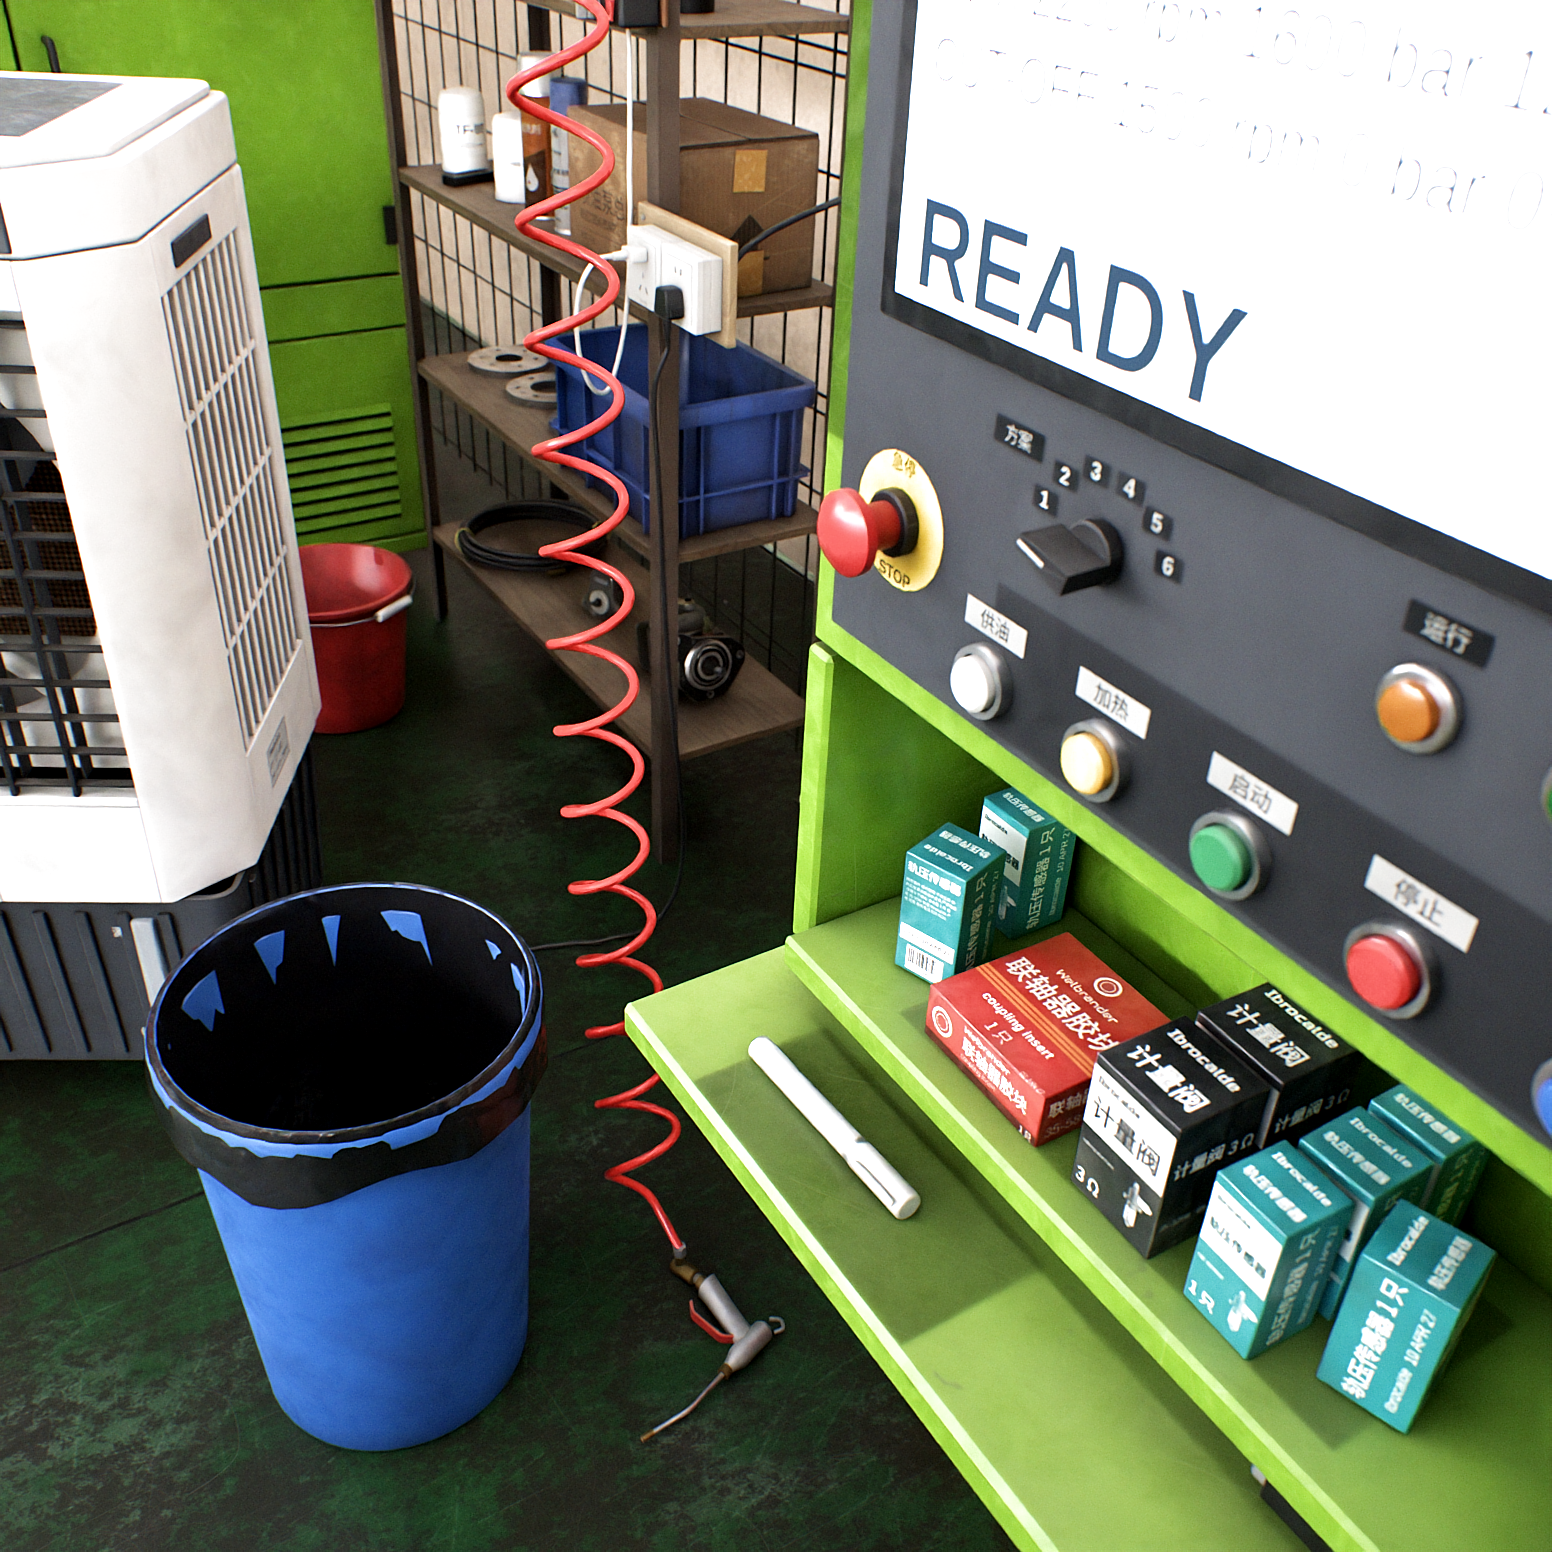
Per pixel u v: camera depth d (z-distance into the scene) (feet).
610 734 5.279
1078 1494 2.145
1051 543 1.882
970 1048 2.532
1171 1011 2.731
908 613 2.322
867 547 2.180
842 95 9.048
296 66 8.590
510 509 9.791
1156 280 1.702
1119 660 1.941
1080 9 1.693
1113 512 1.878
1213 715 1.823
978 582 2.151
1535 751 1.467
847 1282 2.435
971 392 2.052
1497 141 1.328
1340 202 1.476
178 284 4.978
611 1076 6.598
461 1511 4.926
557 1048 6.731
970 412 2.065
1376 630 1.588
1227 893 1.852
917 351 2.130
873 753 2.759
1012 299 1.914
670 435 6.632
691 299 5.725
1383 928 1.657
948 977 2.718
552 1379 5.341
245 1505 4.918
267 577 5.993
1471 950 1.593
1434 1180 2.136
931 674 2.313
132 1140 6.194
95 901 5.626
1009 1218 2.555
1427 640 1.536
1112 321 1.776
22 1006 5.980
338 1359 4.753
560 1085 6.541
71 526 6.163
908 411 2.185
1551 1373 2.127
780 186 6.470
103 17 7.988
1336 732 1.669
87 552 4.853
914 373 2.149
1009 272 1.905
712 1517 4.940
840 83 9.034
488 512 9.687
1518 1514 1.949
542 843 8.024
